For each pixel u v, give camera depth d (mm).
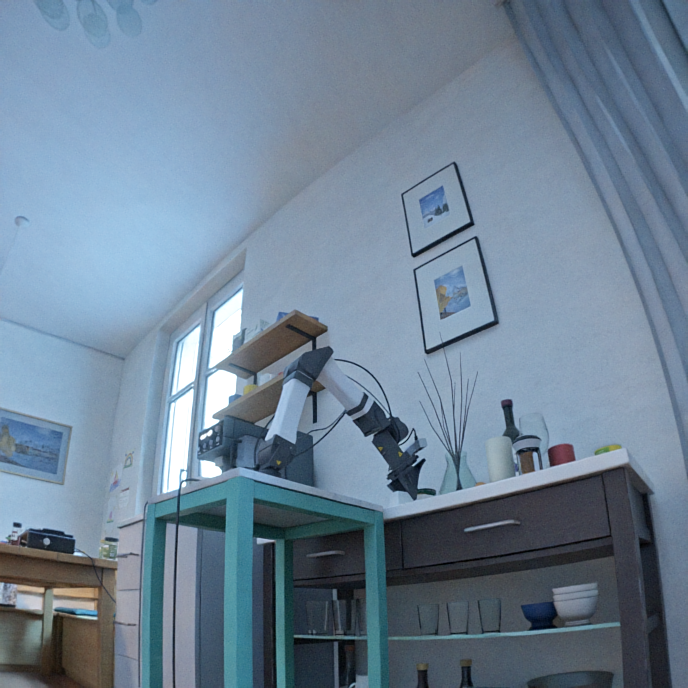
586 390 1231
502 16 1610
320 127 2191
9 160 2145
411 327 1773
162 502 977
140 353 4060
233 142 2255
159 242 2972
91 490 3886
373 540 1077
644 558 958
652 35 1224
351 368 1968
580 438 1221
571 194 1351
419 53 1770
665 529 996
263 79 1894
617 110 1134
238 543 776
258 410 2252
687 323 934
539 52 1362
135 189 2496
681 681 879
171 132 2142
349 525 1136
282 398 1181
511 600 1267
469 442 1489
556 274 1359
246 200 2686
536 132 1491
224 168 2428
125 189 2483
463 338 1583
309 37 1703
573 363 1275
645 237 1019
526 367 1389
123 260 3101
